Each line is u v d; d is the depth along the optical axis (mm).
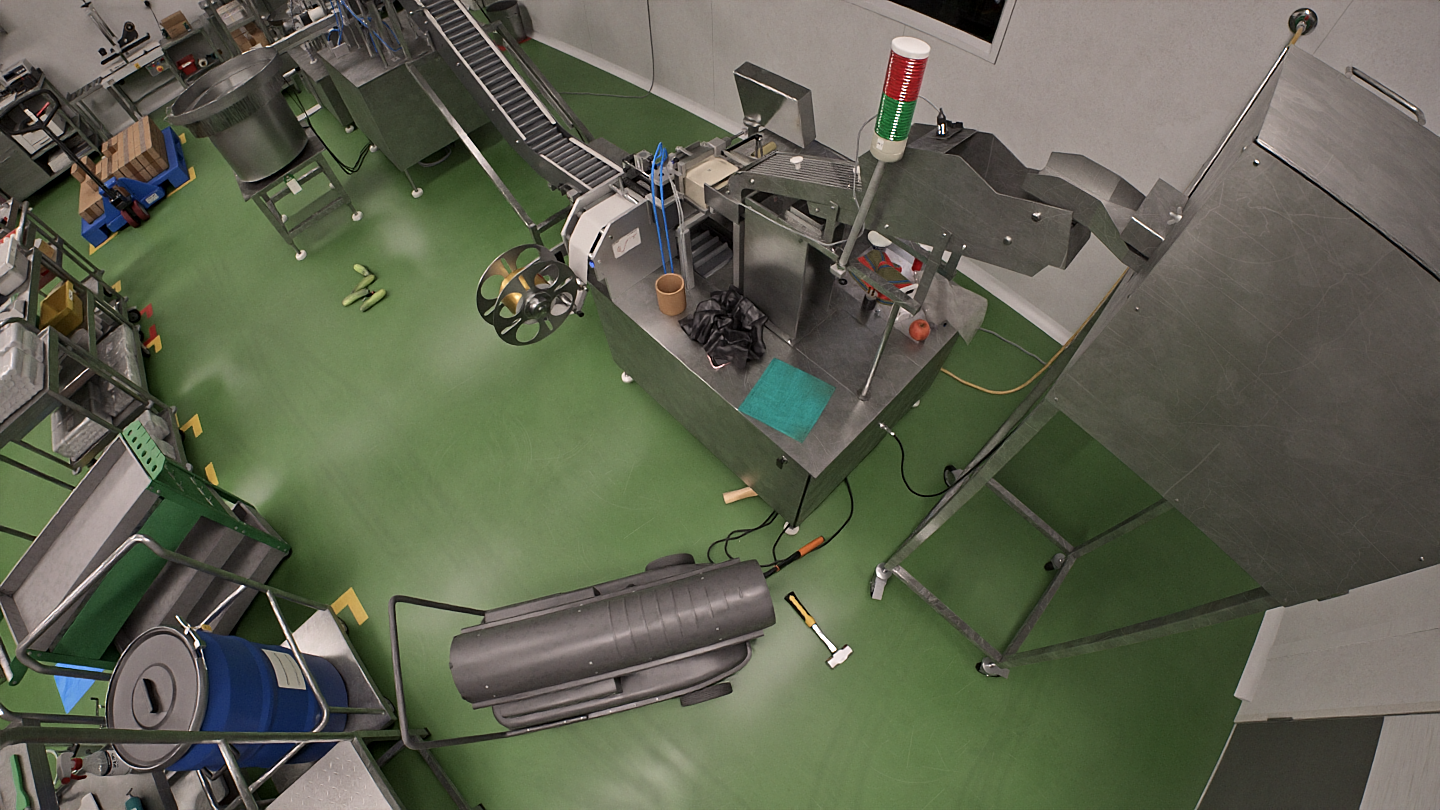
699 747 1660
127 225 3048
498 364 2358
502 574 1918
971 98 2018
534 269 1397
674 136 3183
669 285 1646
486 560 1941
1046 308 2458
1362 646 1272
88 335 1820
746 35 2613
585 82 3556
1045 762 1611
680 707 1721
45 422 2174
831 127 2688
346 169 3150
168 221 3023
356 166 3154
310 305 2550
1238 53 1188
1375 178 364
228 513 1605
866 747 1661
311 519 1984
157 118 3950
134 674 955
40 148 3167
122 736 602
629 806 1560
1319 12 957
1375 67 930
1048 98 1777
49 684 1520
